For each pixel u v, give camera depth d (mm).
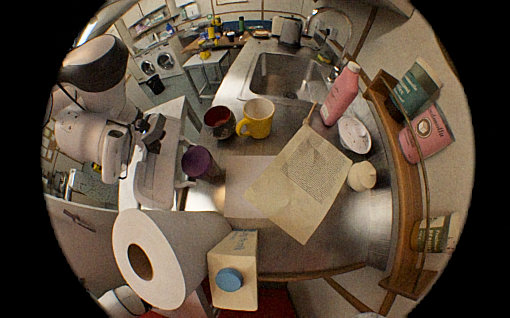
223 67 2032
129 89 748
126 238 70
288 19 474
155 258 68
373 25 164
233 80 487
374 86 206
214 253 116
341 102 281
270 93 682
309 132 382
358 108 393
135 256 72
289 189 319
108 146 79
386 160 251
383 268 138
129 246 68
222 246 143
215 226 200
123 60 72
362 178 254
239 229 274
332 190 314
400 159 145
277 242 269
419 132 100
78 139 53
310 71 659
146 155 157
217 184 325
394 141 160
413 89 97
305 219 288
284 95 675
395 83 162
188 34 1351
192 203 304
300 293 524
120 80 92
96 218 249
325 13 468
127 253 63
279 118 403
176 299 52
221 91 459
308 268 235
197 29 1339
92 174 1198
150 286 52
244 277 102
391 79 161
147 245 72
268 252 259
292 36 577
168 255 72
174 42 1371
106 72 55
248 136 378
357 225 270
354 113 425
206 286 646
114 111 125
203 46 930
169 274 64
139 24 831
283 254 256
